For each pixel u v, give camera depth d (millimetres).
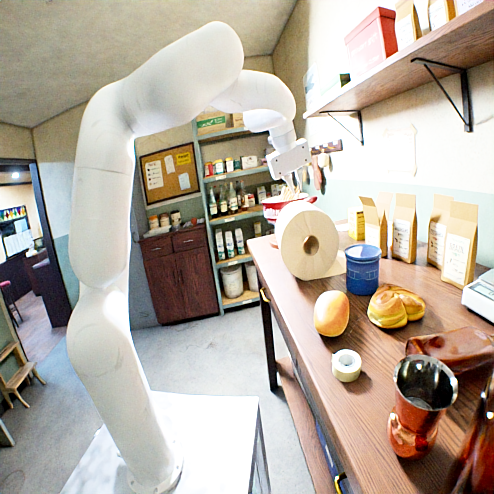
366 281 570
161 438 336
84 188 232
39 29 970
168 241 2272
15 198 4654
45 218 2430
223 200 2343
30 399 1538
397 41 557
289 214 750
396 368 236
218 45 266
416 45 401
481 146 481
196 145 2108
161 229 2483
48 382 1759
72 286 2693
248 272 2590
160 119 253
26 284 4835
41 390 1653
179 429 442
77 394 1627
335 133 1424
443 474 179
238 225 2783
